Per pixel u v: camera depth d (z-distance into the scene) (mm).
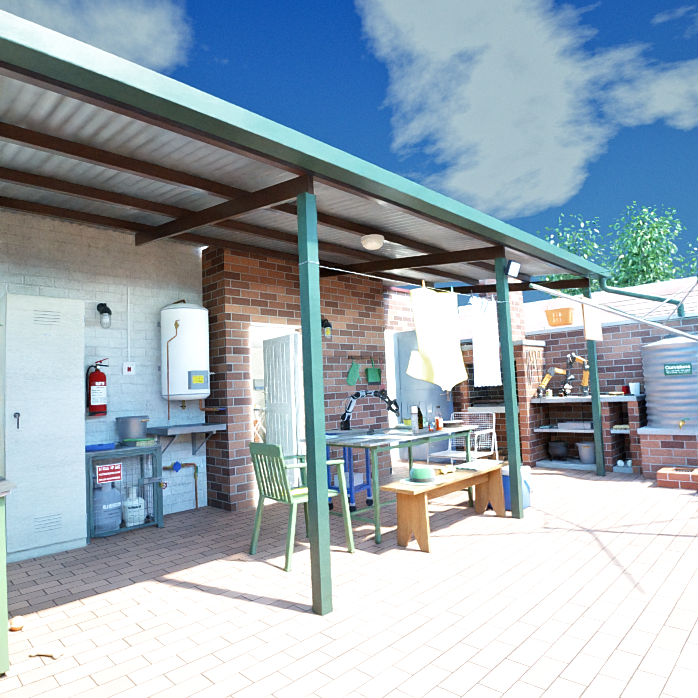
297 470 5652
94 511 3970
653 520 3735
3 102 2066
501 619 2312
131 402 4584
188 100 1919
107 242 4552
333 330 5932
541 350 6881
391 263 5089
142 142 2482
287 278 5495
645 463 5255
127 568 3230
